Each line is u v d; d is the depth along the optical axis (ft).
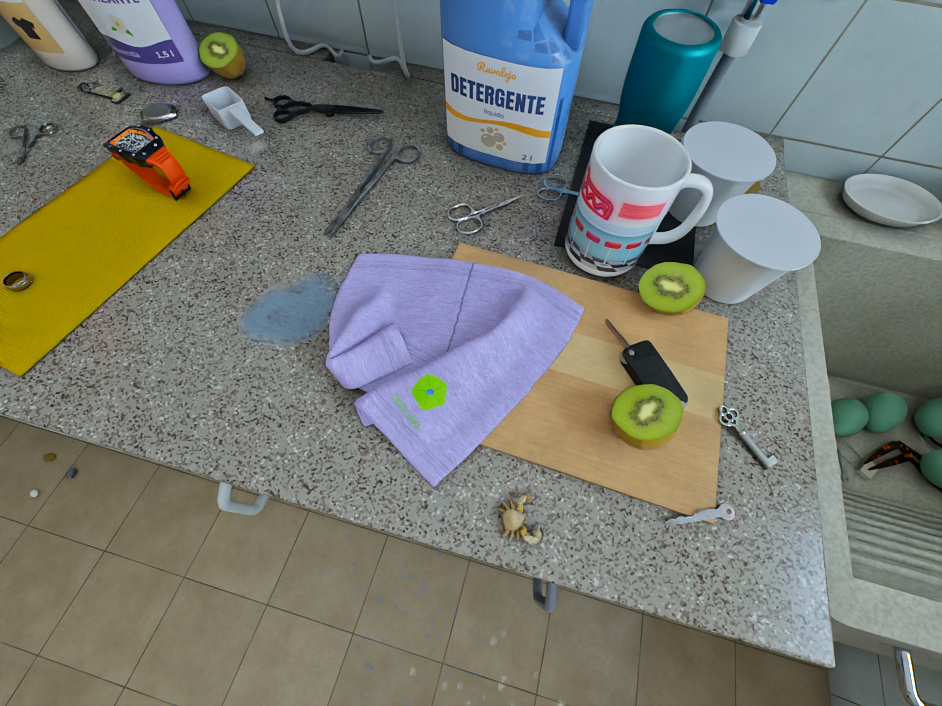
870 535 1.558
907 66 1.456
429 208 1.500
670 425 0.991
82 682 3.146
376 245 1.411
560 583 0.965
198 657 3.241
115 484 3.806
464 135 1.537
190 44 1.694
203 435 1.091
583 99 1.841
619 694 3.231
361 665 3.255
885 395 2.267
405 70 1.777
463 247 1.403
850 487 2.205
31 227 1.376
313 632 3.343
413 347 1.201
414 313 1.273
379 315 1.254
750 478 1.092
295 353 1.211
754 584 0.977
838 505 1.196
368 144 1.629
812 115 1.666
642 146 1.183
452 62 1.331
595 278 1.380
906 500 2.184
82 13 2.014
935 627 1.064
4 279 1.253
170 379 1.160
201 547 3.594
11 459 3.874
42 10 1.608
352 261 1.375
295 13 1.858
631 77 1.366
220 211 1.456
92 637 3.275
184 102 1.728
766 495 1.073
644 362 1.168
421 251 1.406
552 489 1.060
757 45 1.517
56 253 1.335
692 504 1.042
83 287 1.280
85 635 3.280
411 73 1.884
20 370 1.148
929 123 1.585
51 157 1.549
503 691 3.213
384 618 3.404
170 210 1.438
